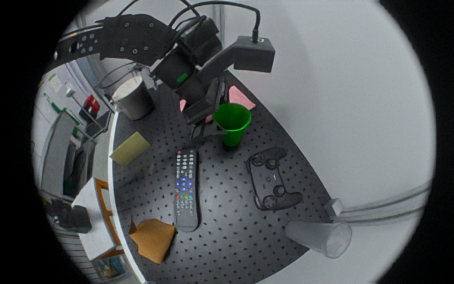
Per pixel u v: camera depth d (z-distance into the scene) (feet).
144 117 1.277
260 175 0.832
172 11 0.800
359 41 0.235
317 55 0.529
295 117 1.001
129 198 0.792
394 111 0.220
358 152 0.518
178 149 1.075
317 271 0.325
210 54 0.517
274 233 0.743
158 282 0.394
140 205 0.779
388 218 0.195
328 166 0.812
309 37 0.492
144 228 0.543
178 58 0.454
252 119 1.273
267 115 1.310
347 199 0.651
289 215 0.801
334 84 0.531
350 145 0.570
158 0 0.560
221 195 0.888
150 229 0.579
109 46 0.191
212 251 0.652
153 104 1.393
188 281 0.467
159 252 0.508
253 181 0.819
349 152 0.589
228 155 1.062
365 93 0.362
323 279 0.227
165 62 0.425
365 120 0.419
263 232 0.739
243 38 0.407
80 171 2.268
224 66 0.478
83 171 2.392
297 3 0.360
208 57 0.528
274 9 0.530
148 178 0.914
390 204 0.232
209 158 1.069
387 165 0.308
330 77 0.533
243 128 0.791
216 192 0.899
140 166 0.964
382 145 0.336
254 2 0.603
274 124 1.249
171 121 1.242
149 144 1.065
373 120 0.367
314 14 0.341
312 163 0.992
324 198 0.850
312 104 0.770
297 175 0.974
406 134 0.166
